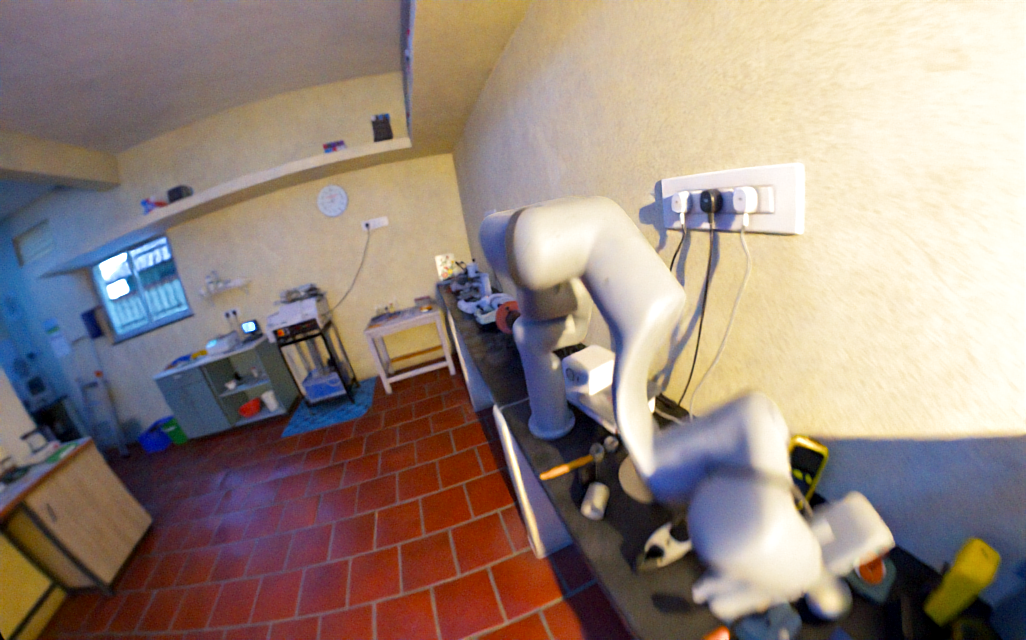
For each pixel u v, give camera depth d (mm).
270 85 1747
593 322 1053
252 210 2125
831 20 195
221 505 1299
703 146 463
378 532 1220
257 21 1063
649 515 452
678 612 287
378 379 2896
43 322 1195
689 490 215
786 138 323
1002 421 121
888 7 133
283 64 1572
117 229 1309
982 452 139
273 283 2365
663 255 653
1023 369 103
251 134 1936
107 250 1408
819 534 152
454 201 2859
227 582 836
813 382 374
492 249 352
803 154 308
